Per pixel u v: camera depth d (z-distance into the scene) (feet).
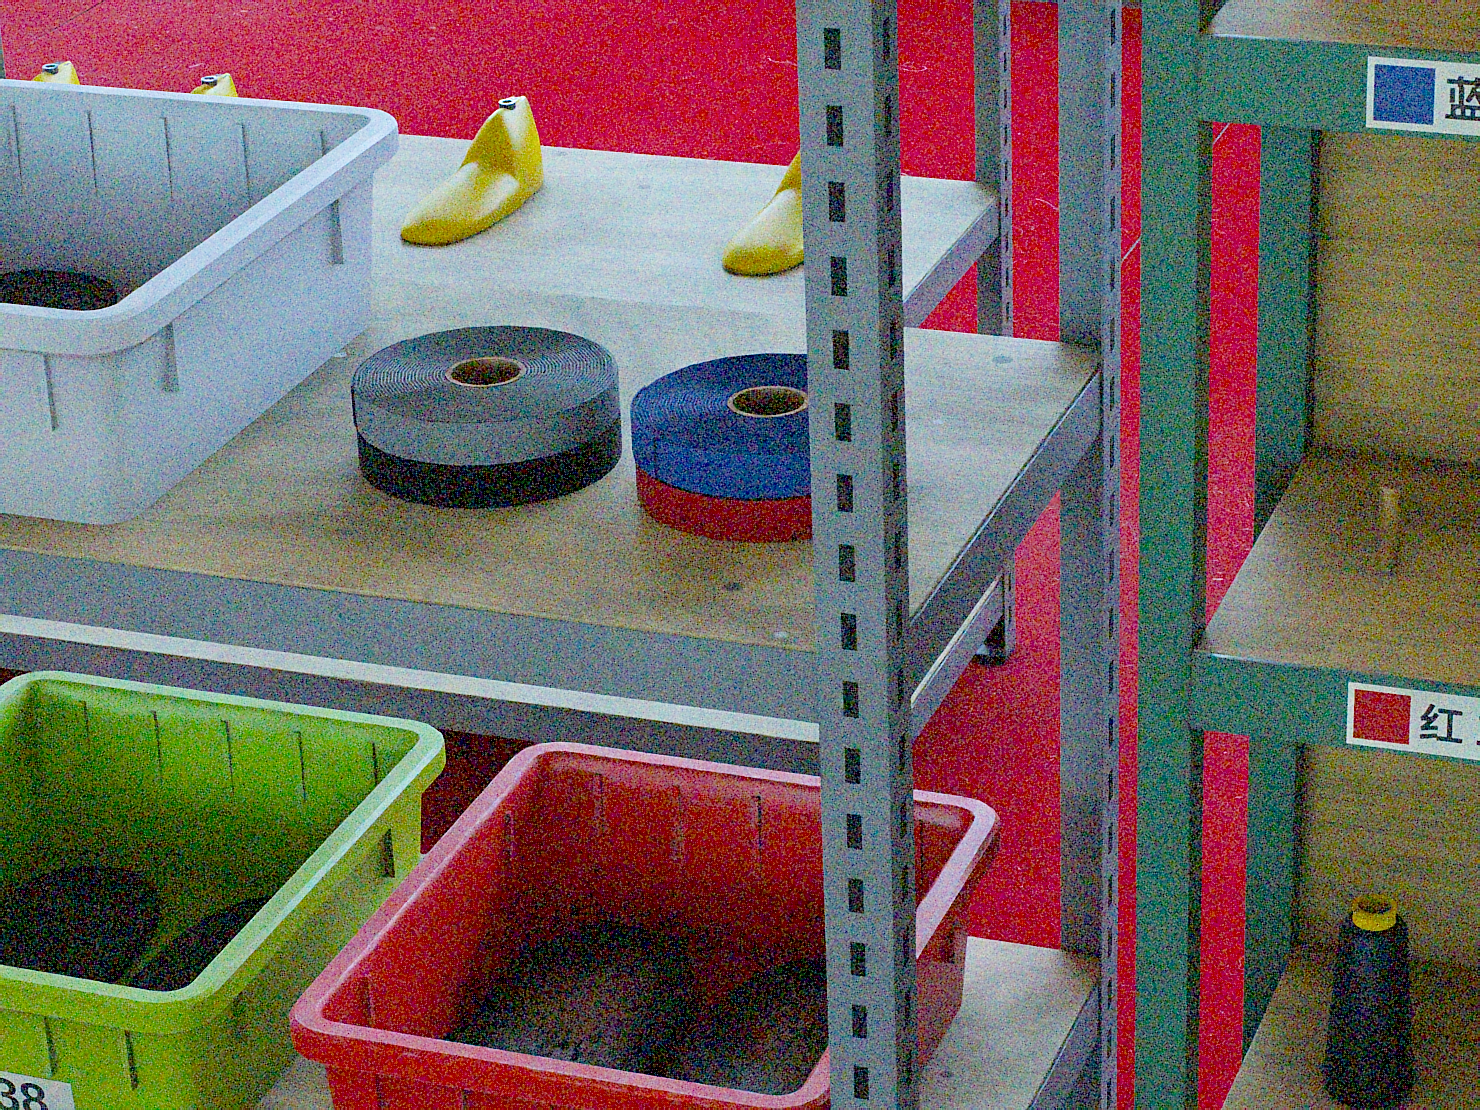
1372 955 7.197
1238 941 11.517
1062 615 7.841
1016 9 20.495
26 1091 7.547
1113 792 7.928
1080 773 7.977
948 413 7.266
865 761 6.397
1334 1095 7.343
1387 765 7.691
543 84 19.582
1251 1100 7.381
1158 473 6.543
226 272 7.023
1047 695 13.061
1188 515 6.555
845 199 5.990
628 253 12.211
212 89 13.087
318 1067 7.837
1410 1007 7.297
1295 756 7.681
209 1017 7.314
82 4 21.264
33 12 21.157
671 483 6.784
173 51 20.366
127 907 8.358
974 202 12.536
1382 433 7.404
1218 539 14.176
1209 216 6.407
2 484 6.968
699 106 19.152
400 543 6.809
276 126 7.765
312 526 6.892
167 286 6.831
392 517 6.915
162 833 8.594
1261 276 7.289
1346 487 7.271
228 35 20.598
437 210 12.431
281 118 7.755
